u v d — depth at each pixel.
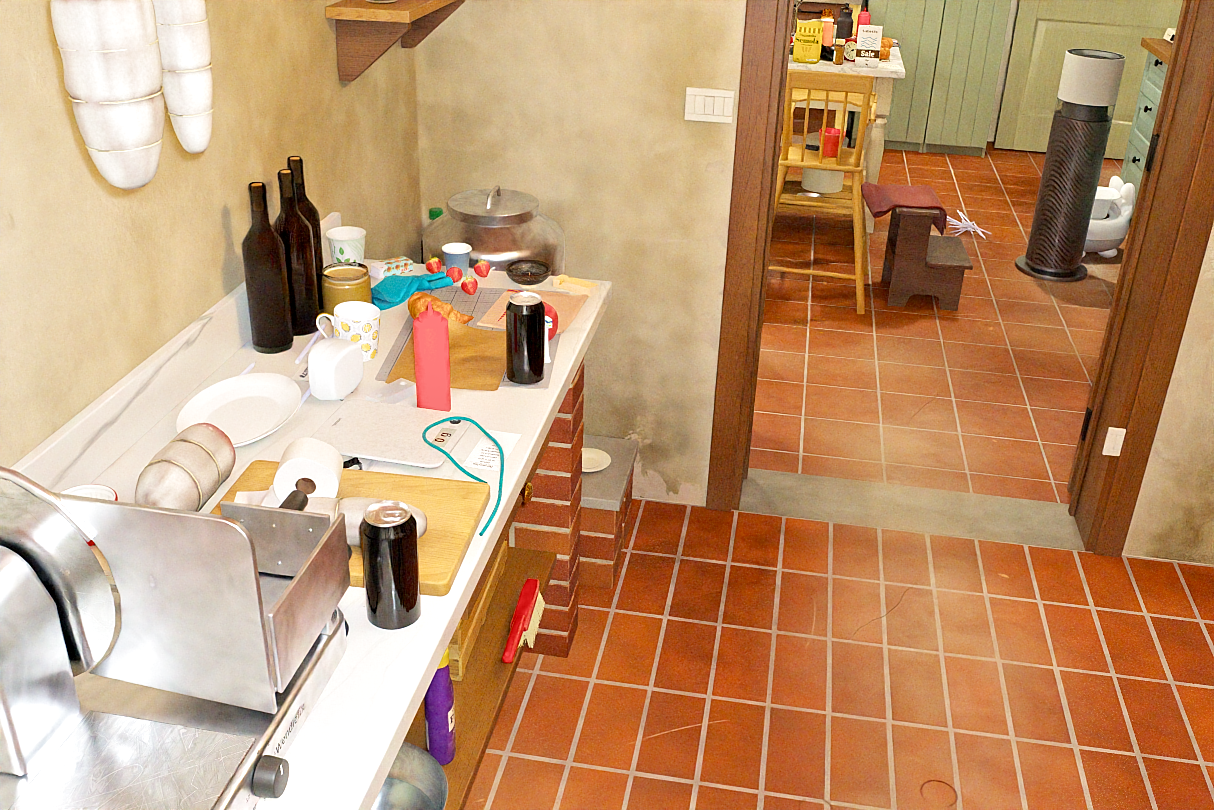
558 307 2.298
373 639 1.382
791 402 3.976
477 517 1.592
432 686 1.949
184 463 1.566
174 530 1.057
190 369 1.924
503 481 1.715
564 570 2.630
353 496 1.624
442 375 1.860
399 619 1.383
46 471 1.562
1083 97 4.786
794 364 4.251
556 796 2.360
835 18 6.614
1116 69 4.731
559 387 2.000
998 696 2.667
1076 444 3.769
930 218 4.605
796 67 4.894
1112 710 2.633
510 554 2.596
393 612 1.376
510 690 2.639
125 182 1.182
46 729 1.100
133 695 1.180
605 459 3.022
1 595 1.042
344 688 1.304
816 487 3.477
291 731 1.189
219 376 1.996
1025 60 6.904
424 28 2.777
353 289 2.181
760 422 3.839
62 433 1.598
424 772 1.898
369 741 1.231
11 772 1.068
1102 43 6.775
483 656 2.282
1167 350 2.903
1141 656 2.808
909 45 6.748
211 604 1.090
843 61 4.979
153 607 1.105
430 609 1.438
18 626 1.050
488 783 2.384
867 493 3.455
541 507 2.565
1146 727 2.584
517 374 1.978
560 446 2.490
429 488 1.649
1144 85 5.677
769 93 2.796
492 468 1.746
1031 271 5.156
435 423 1.820
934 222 4.745
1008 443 3.761
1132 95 6.866
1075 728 2.577
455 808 1.931
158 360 1.820
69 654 1.147
